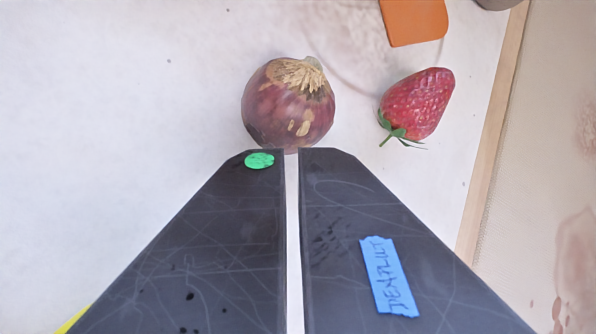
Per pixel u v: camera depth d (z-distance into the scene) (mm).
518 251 282
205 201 79
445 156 245
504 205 276
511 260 277
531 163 298
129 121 149
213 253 66
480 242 261
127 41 151
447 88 186
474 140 262
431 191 237
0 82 129
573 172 332
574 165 333
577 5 353
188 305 56
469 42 265
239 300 57
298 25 193
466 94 260
